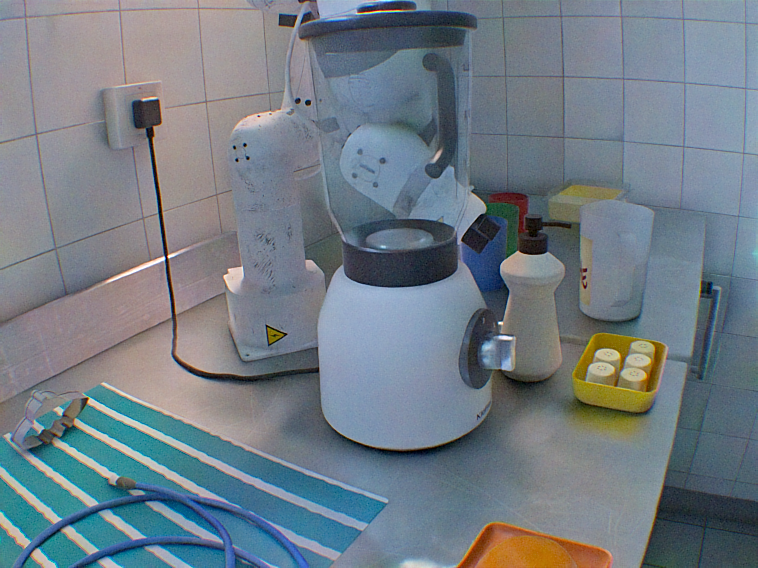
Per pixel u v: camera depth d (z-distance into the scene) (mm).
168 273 810
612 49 1230
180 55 809
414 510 438
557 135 1376
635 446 483
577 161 1370
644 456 467
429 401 486
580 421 532
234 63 905
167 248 849
